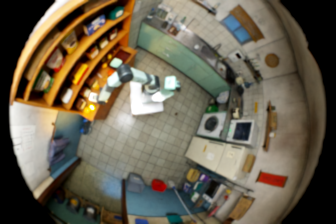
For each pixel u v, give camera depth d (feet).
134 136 6.166
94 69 3.165
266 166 2.959
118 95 5.919
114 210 4.601
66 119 2.635
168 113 7.214
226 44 4.798
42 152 1.050
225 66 6.296
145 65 6.748
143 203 3.828
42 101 0.818
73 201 2.456
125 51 3.650
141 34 5.062
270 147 3.298
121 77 1.633
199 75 7.045
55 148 1.740
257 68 4.826
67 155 3.131
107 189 4.866
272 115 3.506
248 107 6.076
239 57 4.864
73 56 1.278
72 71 1.783
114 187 5.128
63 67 1.174
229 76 5.999
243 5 1.531
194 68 6.572
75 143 4.057
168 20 4.311
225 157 4.319
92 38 1.454
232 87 6.364
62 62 1.082
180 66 7.023
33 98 0.497
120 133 5.822
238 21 2.901
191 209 4.158
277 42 1.916
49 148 1.486
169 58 6.631
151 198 4.638
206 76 6.769
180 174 7.273
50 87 1.002
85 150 4.695
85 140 4.785
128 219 2.148
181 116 7.619
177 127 7.424
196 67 6.206
